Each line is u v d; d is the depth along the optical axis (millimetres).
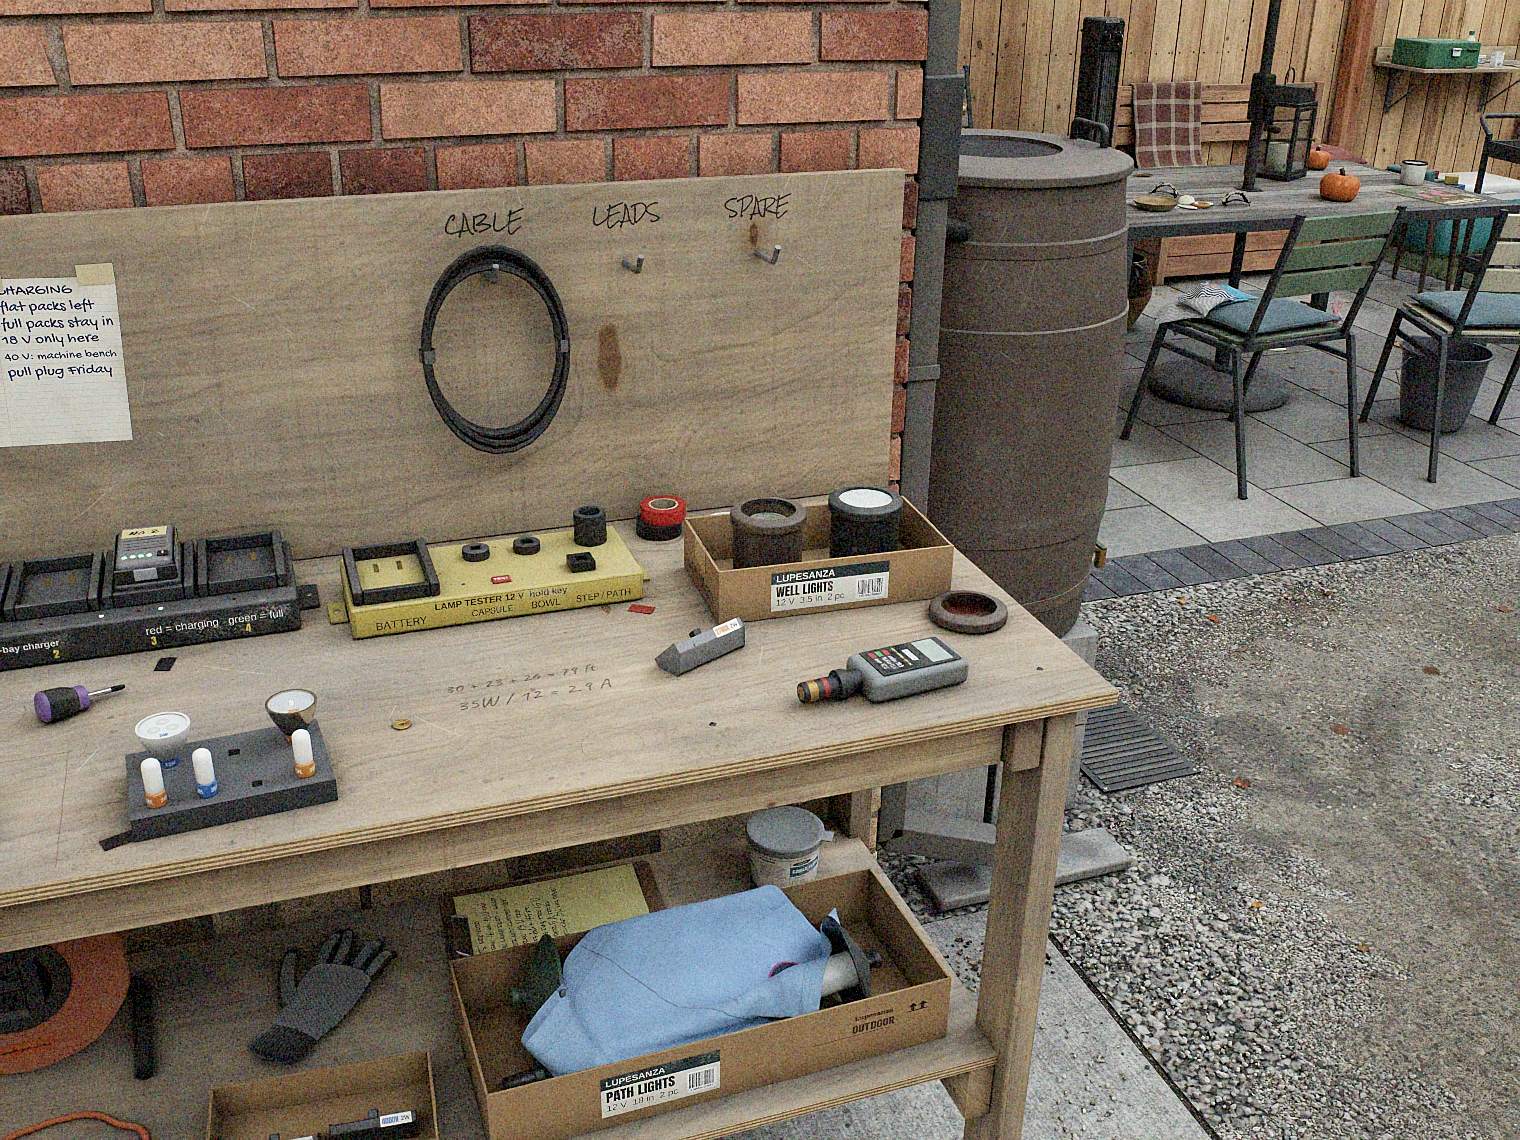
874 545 1801
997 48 6669
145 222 1649
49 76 1585
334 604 1754
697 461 2013
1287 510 4319
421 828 1375
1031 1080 2231
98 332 1679
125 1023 1887
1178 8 6885
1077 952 2508
